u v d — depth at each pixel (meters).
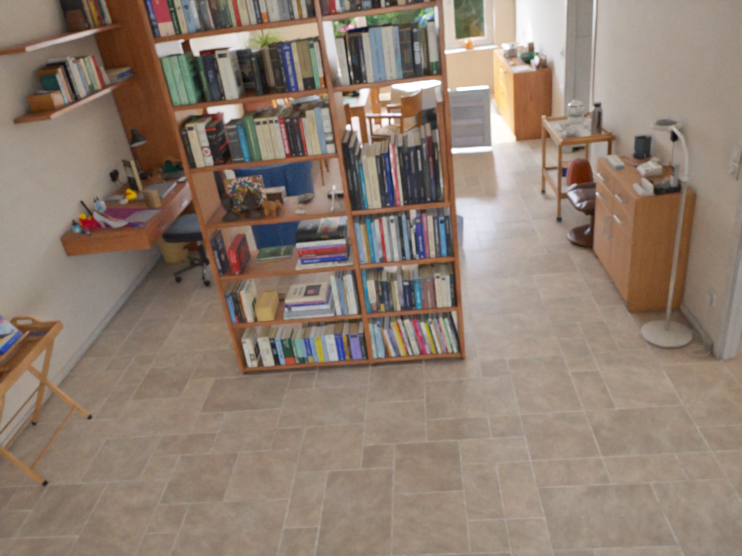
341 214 3.277
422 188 3.189
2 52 3.598
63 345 4.107
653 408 3.127
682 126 3.623
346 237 3.437
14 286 3.679
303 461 3.109
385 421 3.296
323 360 3.757
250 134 3.110
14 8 3.897
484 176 6.462
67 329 4.166
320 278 4.871
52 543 2.847
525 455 2.956
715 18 3.116
